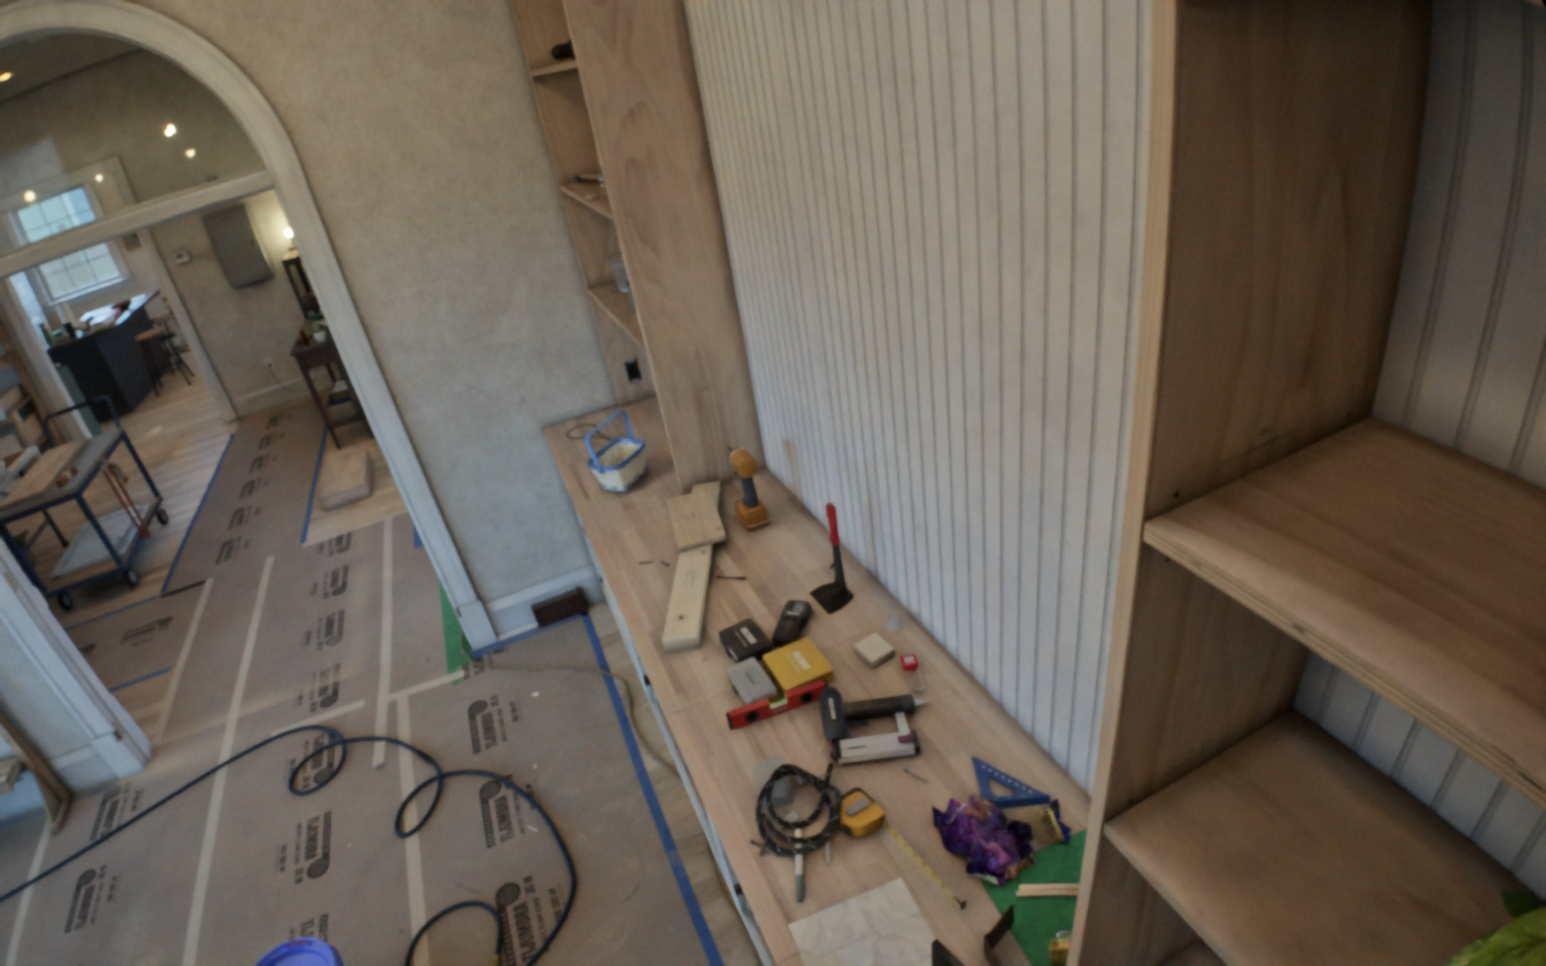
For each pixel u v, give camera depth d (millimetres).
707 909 2307
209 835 2807
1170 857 770
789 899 1336
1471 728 402
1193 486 629
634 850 2523
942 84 1127
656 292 2245
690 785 2524
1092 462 1112
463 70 2584
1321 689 848
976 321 1257
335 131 2513
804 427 2172
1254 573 547
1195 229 512
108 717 3033
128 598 4472
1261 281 559
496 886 2478
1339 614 497
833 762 1570
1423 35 521
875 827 1415
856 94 1353
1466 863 683
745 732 1674
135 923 2485
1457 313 589
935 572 1706
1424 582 505
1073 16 863
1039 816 1378
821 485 2199
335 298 2726
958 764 1516
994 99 1038
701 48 1935
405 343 2900
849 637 1871
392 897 2488
